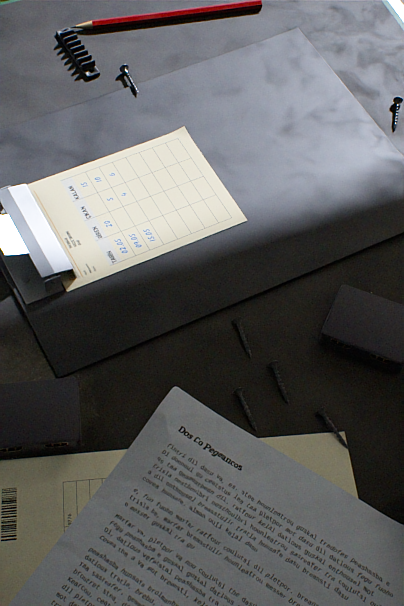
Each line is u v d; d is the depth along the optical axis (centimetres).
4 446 66.5
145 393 70.6
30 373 71.1
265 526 65.4
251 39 90.5
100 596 62.6
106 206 79.1
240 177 81.3
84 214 78.6
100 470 67.2
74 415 67.8
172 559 64.0
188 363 72.0
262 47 89.5
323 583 63.5
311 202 80.1
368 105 86.5
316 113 85.4
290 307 74.9
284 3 93.2
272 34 90.9
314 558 64.4
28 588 62.8
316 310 74.8
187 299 74.6
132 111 84.8
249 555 64.3
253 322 74.1
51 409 68.0
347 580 63.6
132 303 74.3
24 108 85.0
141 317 73.6
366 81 88.1
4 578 63.1
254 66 88.2
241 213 79.2
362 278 76.6
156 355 72.3
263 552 64.4
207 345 72.9
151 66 88.2
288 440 68.8
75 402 68.4
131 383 71.0
